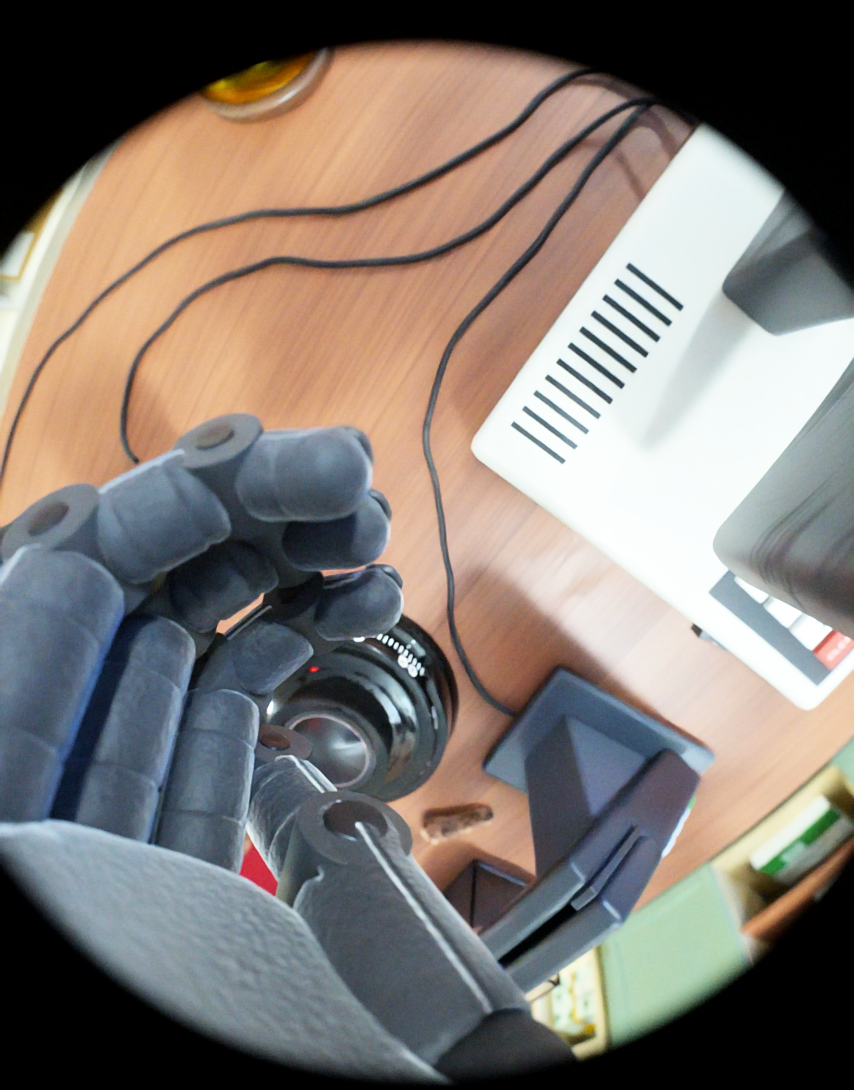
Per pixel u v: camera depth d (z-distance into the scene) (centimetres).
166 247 24.6
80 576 5.7
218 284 24.9
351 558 8.5
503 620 28.5
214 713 8.7
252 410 27.0
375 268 23.8
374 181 22.4
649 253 17.0
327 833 7.6
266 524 7.5
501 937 16.2
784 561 7.7
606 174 20.7
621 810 19.1
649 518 20.1
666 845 18.6
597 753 25.7
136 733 6.5
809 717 27.3
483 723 30.9
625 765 26.1
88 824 5.4
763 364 17.5
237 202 23.6
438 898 6.7
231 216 23.9
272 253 24.2
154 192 23.9
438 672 28.4
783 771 28.7
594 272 18.1
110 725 6.3
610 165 20.5
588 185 21.0
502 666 29.5
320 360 25.6
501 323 23.7
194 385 27.1
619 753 27.0
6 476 31.2
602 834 17.0
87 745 6.0
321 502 6.7
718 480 19.2
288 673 10.1
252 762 9.0
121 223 24.7
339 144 22.0
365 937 5.7
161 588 7.9
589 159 20.6
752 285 14.7
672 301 17.4
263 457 6.6
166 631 7.7
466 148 21.3
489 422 20.4
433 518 27.3
